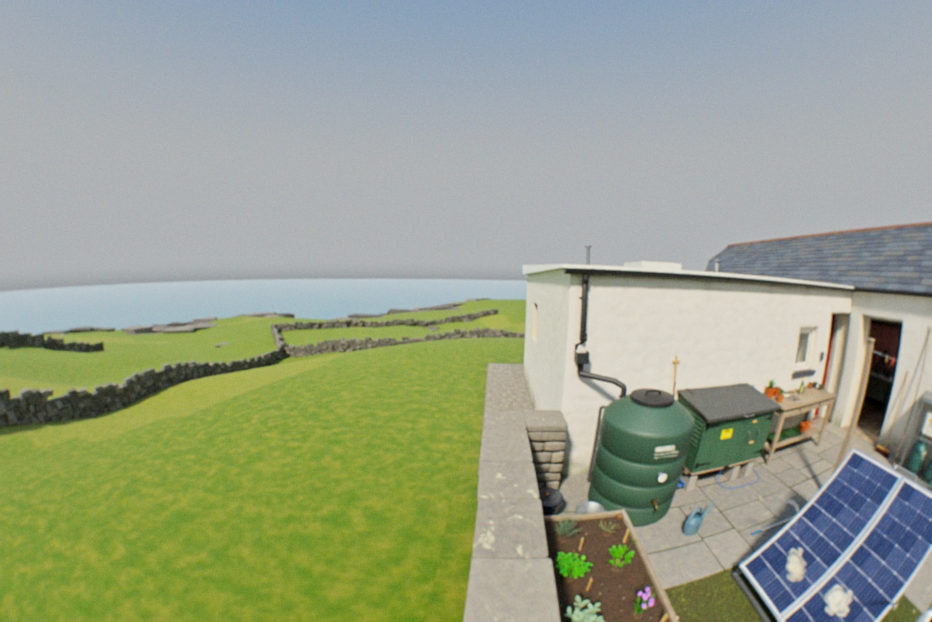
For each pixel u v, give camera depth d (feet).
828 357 10.238
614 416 8.514
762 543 4.742
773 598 2.530
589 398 10.718
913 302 3.908
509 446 8.530
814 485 5.748
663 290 10.128
